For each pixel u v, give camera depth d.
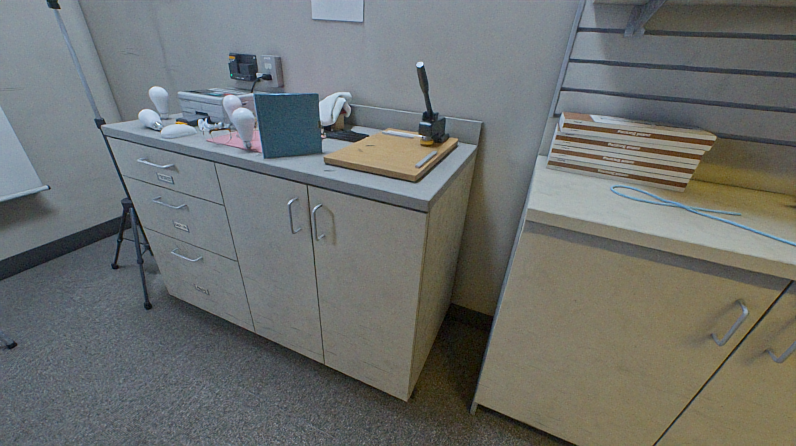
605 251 0.703
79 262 1.786
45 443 1.008
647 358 0.773
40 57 1.570
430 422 1.129
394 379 1.057
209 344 1.362
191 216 1.117
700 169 0.911
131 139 1.054
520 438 1.099
